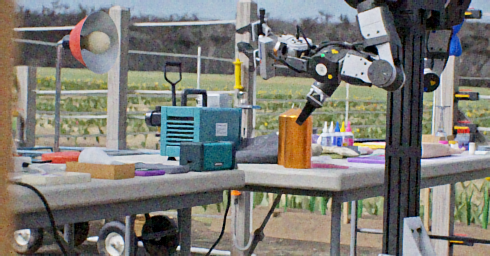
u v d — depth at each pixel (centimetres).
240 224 568.9
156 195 209.6
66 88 3318.5
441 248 507.5
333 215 250.7
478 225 645.7
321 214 686.7
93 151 204.3
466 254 617.6
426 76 250.0
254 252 610.1
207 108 268.5
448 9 238.6
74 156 245.0
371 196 260.9
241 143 281.9
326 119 2442.2
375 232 418.9
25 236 574.0
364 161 283.6
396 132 231.2
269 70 226.5
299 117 248.7
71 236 253.7
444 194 506.4
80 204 188.0
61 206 183.3
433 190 509.2
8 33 31.0
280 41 227.9
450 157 329.6
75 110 2441.4
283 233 681.2
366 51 254.5
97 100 2768.5
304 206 731.2
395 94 231.4
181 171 221.8
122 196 199.1
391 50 213.2
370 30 216.1
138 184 203.7
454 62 503.4
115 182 197.6
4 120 31.0
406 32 229.0
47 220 183.3
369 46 218.9
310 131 251.3
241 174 240.1
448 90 504.6
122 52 611.5
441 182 309.4
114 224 540.1
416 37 230.4
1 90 30.8
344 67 216.9
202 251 597.5
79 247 611.3
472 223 651.5
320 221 675.1
